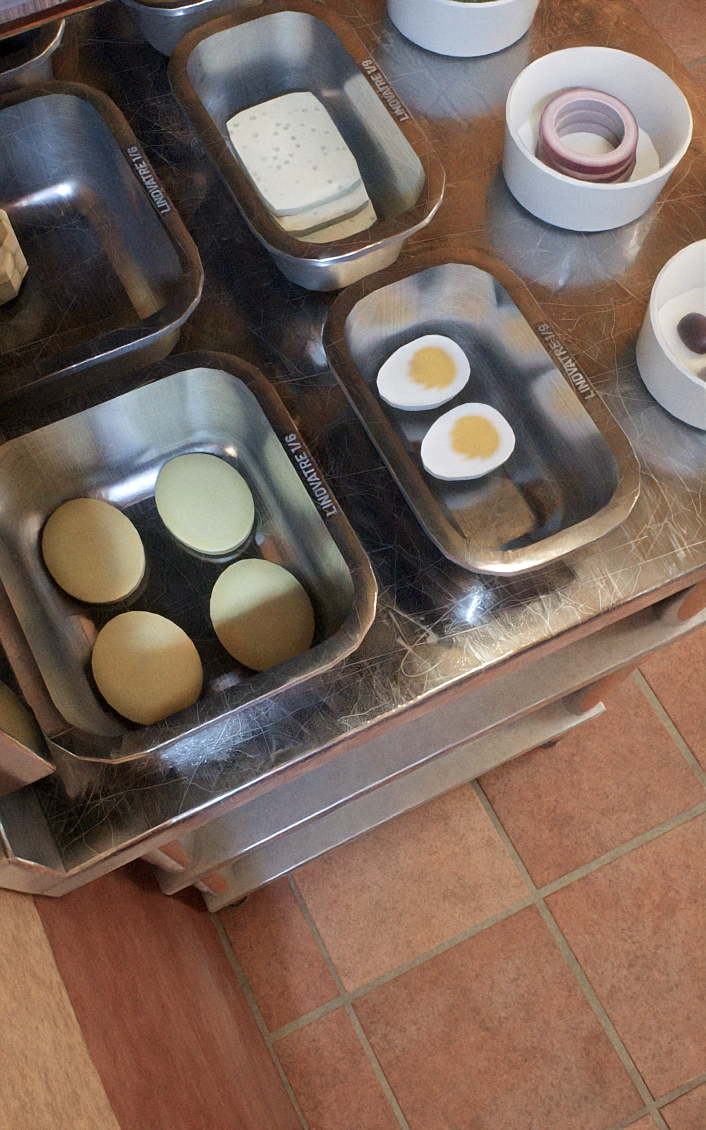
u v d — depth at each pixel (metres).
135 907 0.763
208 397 0.522
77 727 0.441
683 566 0.538
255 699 0.445
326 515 0.476
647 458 0.560
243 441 0.542
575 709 1.223
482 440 0.539
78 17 0.667
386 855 1.377
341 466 0.557
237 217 0.613
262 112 0.602
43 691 0.445
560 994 1.320
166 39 0.623
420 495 0.480
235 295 0.594
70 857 0.484
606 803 1.404
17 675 0.447
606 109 0.611
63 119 0.575
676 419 0.569
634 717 1.446
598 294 0.597
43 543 0.530
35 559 0.528
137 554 0.526
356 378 0.501
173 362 0.503
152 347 0.541
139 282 0.591
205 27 0.579
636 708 1.451
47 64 0.602
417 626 0.525
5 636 0.453
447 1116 1.269
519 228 0.613
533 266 0.603
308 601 0.519
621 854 1.384
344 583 0.480
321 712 0.509
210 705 0.443
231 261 0.602
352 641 0.454
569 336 0.587
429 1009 1.312
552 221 0.608
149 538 0.540
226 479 0.542
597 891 1.364
